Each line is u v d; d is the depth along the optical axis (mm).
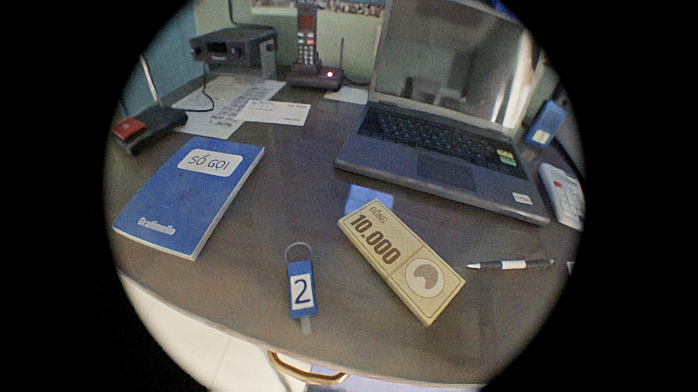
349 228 243
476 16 339
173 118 349
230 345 722
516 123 404
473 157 349
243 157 307
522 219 280
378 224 251
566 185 335
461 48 373
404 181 299
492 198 284
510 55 352
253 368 680
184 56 844
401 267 216
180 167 281
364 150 332
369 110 431
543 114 408
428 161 328
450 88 411
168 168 277
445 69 398
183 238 209
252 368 680
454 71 395
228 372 655
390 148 343
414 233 246
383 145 347
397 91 441
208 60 497
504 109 399
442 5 346
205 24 647
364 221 252
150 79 312
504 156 365
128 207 225
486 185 302
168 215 226
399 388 385
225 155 307
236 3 587
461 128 420
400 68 419
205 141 326
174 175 269
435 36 375
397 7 368
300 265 208
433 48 386
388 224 252
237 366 676
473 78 391
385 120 404
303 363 714
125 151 293
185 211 232
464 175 313
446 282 208
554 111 390
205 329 745
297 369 211
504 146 391
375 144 347
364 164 308
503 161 351
